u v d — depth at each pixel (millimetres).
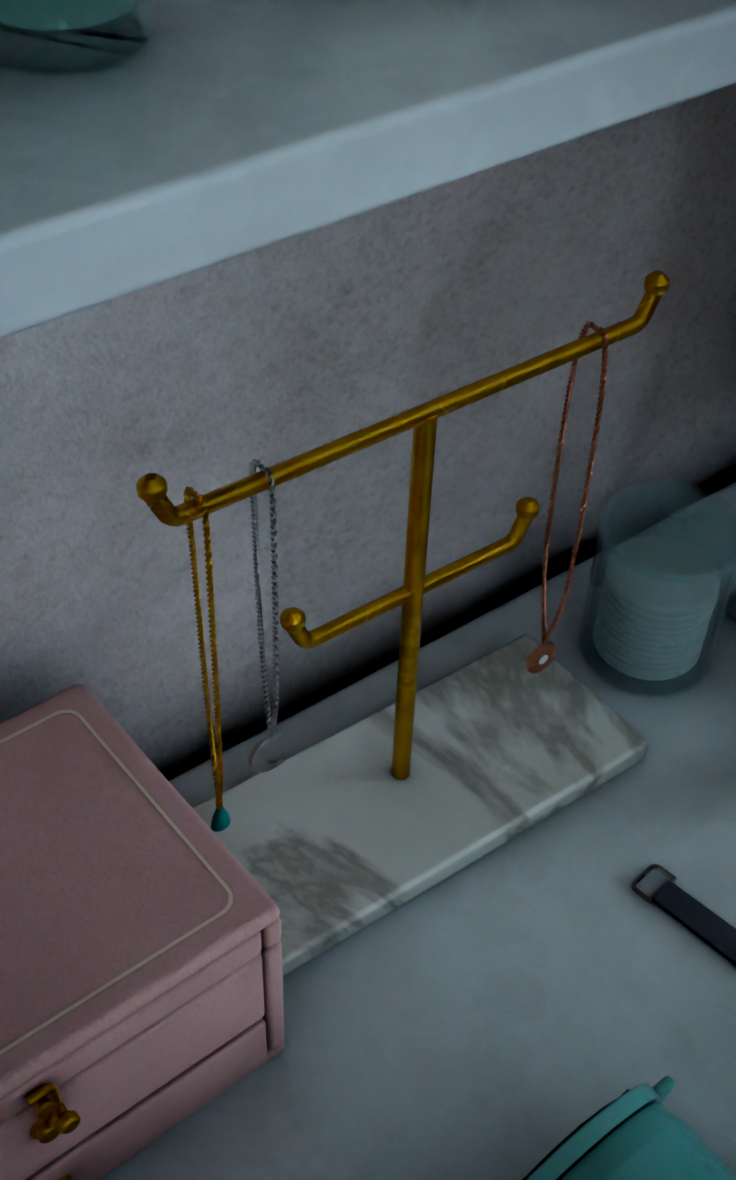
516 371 543
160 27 330
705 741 718
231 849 647
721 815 684
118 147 286
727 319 791
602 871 659
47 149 284
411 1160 557
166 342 551
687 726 725
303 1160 556
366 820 660
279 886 633
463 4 344
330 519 680
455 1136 564
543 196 635
